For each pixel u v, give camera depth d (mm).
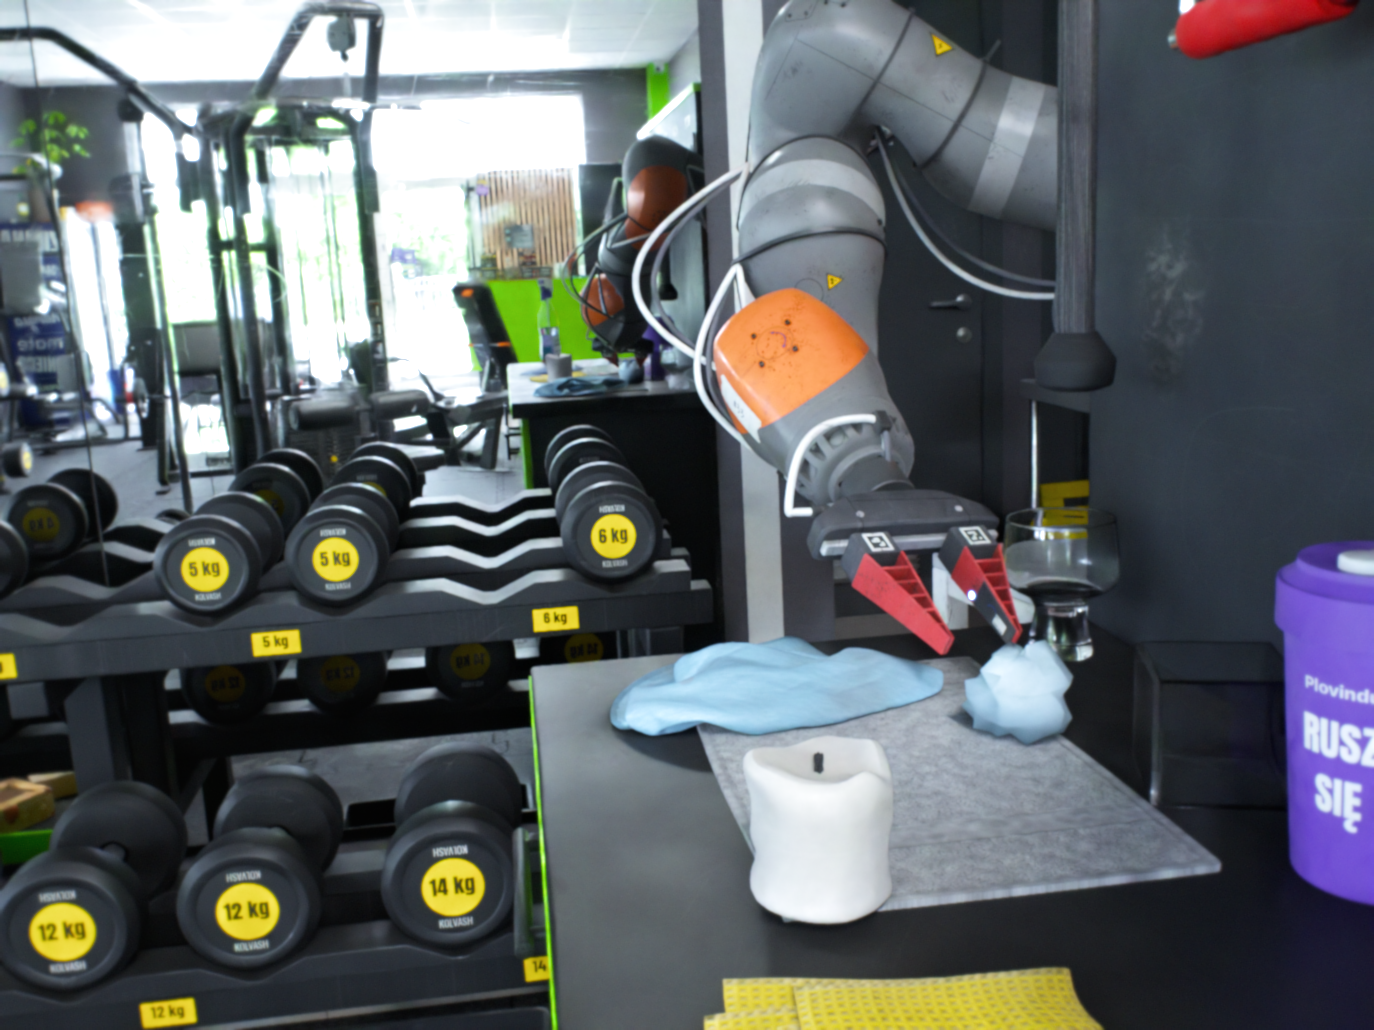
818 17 1218
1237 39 685
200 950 1526
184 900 1510
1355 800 613
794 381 1022
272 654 1700
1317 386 767
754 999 568
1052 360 910
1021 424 4338
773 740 859
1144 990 562
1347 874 624
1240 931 606
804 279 1152
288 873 1520
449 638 1730
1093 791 756
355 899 1761
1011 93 1242
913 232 4165
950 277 4210
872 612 4390
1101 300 1036
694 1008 566
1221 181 852
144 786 1724
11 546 1823
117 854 1672
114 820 1681
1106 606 1068
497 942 1568
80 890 1490
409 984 1569
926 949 604
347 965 1546
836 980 579
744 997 570
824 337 1040
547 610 1741
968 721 876
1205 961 582
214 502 1853
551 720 930
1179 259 912
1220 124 848
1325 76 738
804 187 1140
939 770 797
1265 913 620
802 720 869
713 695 884
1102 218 1024
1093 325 915
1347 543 656
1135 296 980
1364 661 595
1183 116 893
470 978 1578
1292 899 632
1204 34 704
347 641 1711
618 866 701
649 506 1758
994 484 4352
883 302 4194
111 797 1682
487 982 1583
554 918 649
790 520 2149
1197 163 880
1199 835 704
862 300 1164
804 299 1070
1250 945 593
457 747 1763
